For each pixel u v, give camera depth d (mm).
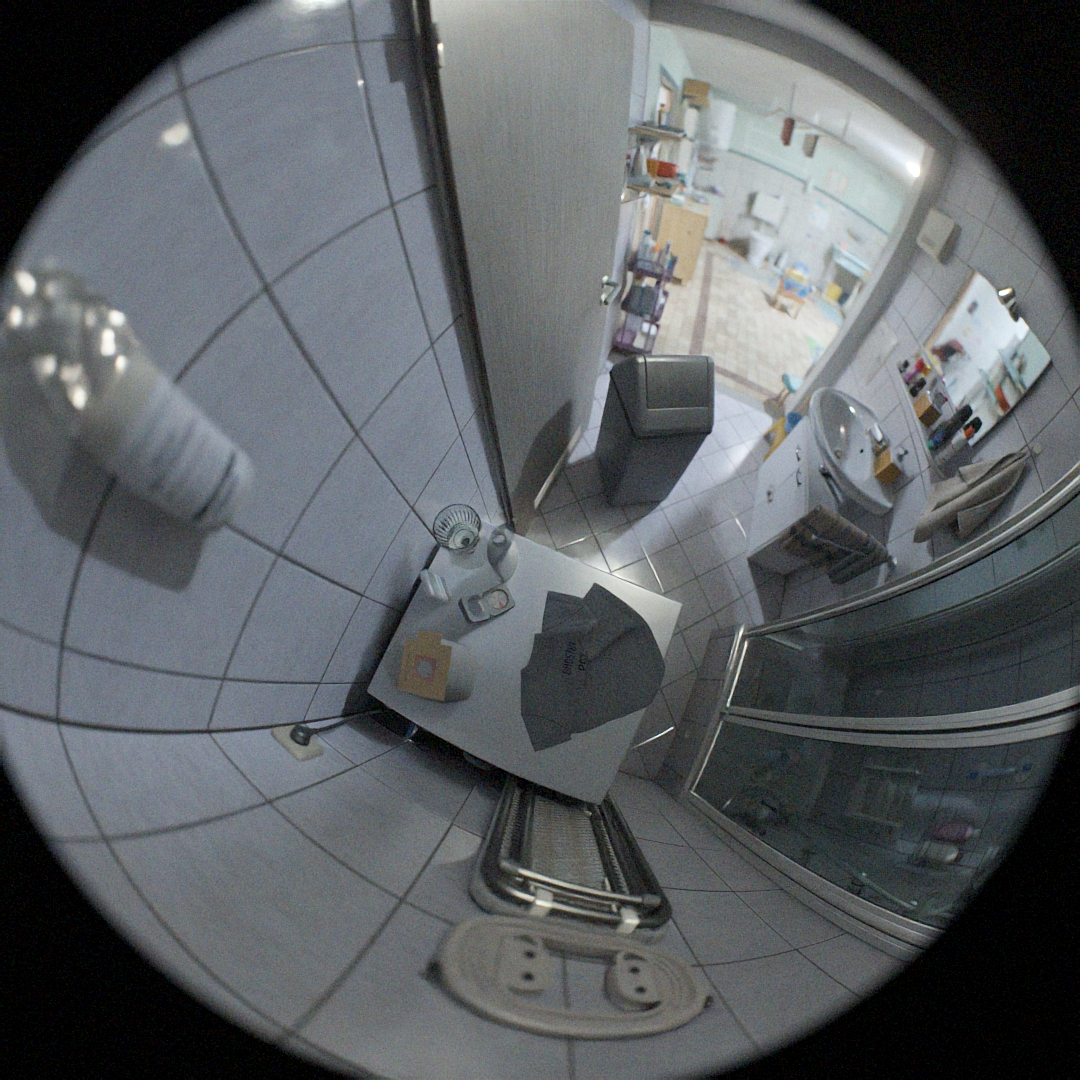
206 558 259
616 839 458
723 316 2543
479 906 234
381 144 205
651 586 1602
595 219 733
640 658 697
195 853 86
